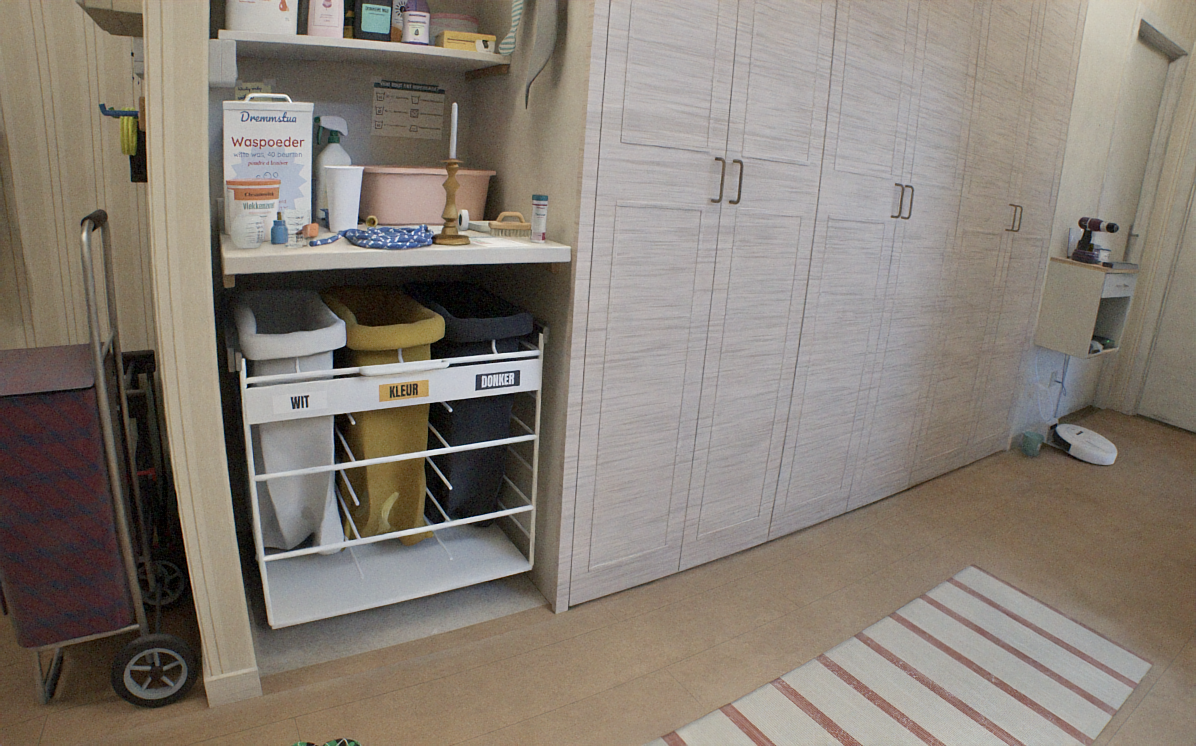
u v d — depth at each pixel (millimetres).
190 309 1061
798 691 1458
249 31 1359
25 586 1055
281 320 1624
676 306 1636
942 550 2095
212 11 1488
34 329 1563
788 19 1593
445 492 1795
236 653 1252
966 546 2123
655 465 1736
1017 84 2272
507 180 1746
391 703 1335
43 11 1406
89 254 1001
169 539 1663
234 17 1338
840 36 1705
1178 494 2603
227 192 1320
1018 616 1738
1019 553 2084
